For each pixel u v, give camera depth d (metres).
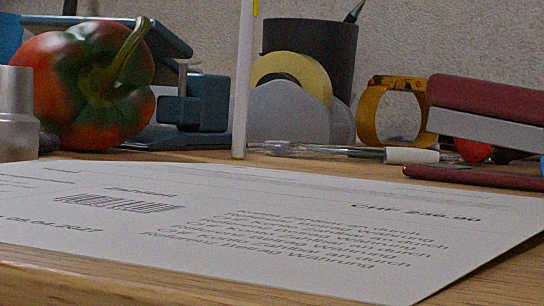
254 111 0.761
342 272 0.235
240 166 0.551
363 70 0.934
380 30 0.926
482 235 0.297
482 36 0.883
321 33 0.831
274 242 0.268
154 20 0.629
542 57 0.861
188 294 0.206
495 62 0.879
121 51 0.563
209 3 1.006
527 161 0.841
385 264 0.247
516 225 0.319
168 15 1.028
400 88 0.825
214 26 1.004
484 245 0.280
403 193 0.415
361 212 0.329
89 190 0.346
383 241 0.278
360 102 0.827
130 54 0.564
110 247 0.250
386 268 0.242
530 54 0.865
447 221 0.320
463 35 0.891
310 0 0.957
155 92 0.795
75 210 0.303
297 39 0.832
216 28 1.003
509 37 0.873
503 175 0.532
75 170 0.399
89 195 0.335
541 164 0.659
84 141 0.570
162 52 0.664
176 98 0.670
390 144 0.837
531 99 0.528
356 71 0.937
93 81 0.573
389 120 0.923
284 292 0.213
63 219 0.286
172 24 1.026
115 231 0.272
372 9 0.929
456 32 0.894
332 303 0.206
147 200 0.330
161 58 0.682
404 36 0.916
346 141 0.774
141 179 0.382
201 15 1.011
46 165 0.410
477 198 0.429
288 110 0.749
